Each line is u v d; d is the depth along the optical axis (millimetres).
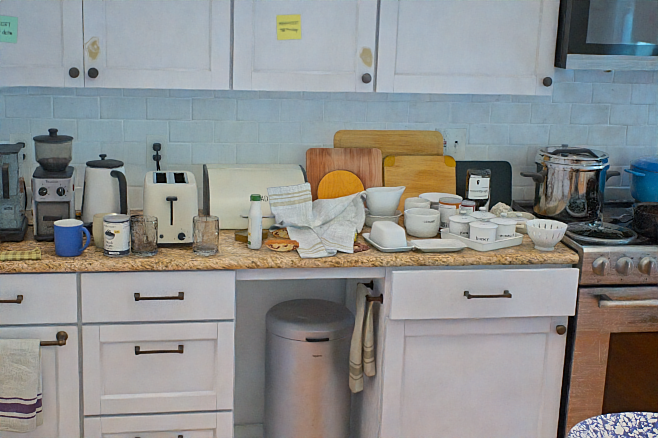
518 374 3301
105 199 3199
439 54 3314
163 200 3066
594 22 3673
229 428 3158
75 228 2952
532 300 3187
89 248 3066
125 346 3043
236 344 3743
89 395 3052
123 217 3005
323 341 3315
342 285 3761
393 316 3117
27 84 3102
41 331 2979
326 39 3237
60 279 2952
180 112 3519
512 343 3270
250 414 3819
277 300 3730
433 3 3271
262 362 3778
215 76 3197
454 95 3678
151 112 3501
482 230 3201
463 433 3317
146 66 3158
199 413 3129
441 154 3681
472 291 3144
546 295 3192
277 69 3232
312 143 3630
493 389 3298
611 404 3382
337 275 3127
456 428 3308
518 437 3356
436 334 3207
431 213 3405
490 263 3164
